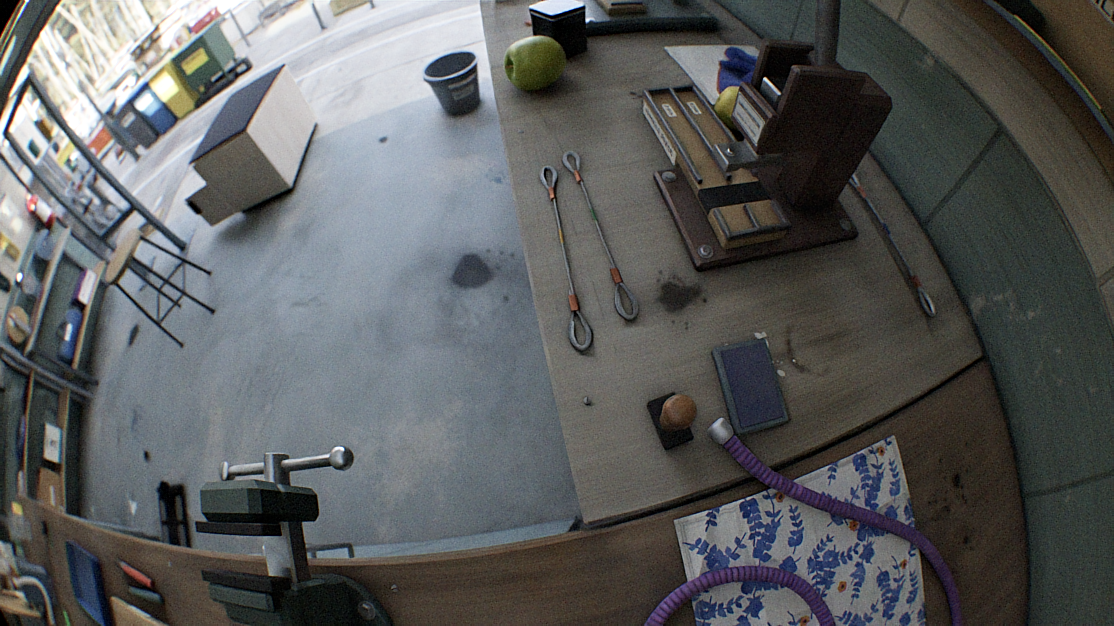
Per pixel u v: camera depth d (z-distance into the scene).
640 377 0.380
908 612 0.242
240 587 0.178
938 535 0.274
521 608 0.296
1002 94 0.213
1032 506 0.235
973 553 0.251
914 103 0.371
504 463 1.208
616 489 0.339
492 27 0.709
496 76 0.610
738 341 0.389
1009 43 0.159
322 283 1.538
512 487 1.175
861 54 0.429
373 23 2.832
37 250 0.796
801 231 0.422
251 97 1.473
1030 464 0.254
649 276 0.425
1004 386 0.316
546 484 1.175
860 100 0.271
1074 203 0.157
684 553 0.308
